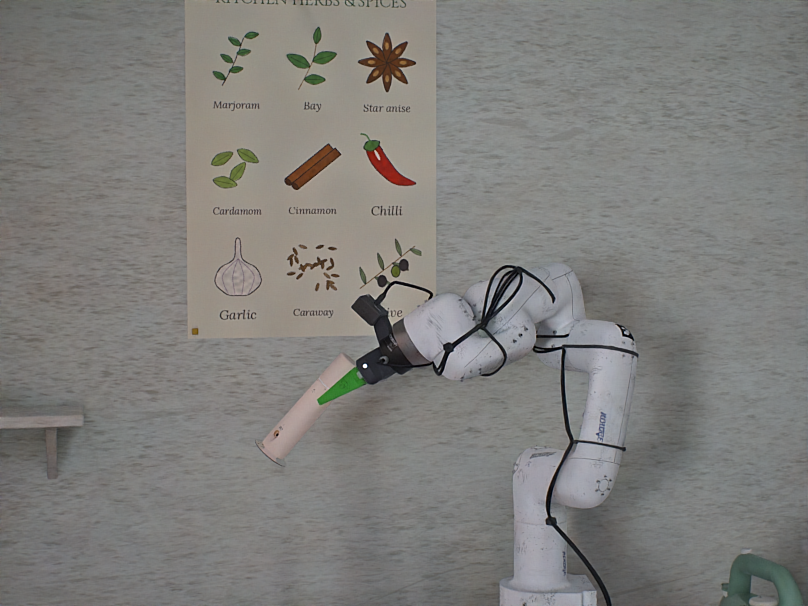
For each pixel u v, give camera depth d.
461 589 2.624
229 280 2.510
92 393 2.476
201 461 2.519
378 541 2.589
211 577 2.532
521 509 2.285
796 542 2.751
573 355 2.256
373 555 2.588
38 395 2.458
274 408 2.540
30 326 2.450
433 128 2.568
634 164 2.649
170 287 2.493
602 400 2.198
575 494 2.201
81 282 2.463
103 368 2.477
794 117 2.707
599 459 2.193
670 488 2.695
